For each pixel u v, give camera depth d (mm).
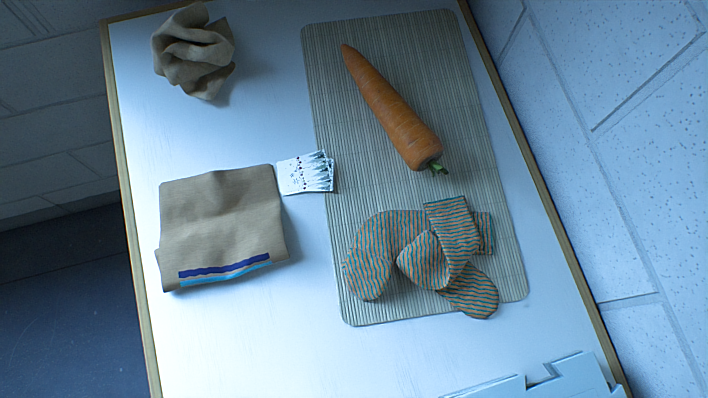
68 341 1460
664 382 547
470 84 744
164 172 695
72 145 1196
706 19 381
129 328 1475
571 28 550
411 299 642
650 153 478
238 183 684
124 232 1567
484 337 631
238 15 780
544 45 617
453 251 632
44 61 898
